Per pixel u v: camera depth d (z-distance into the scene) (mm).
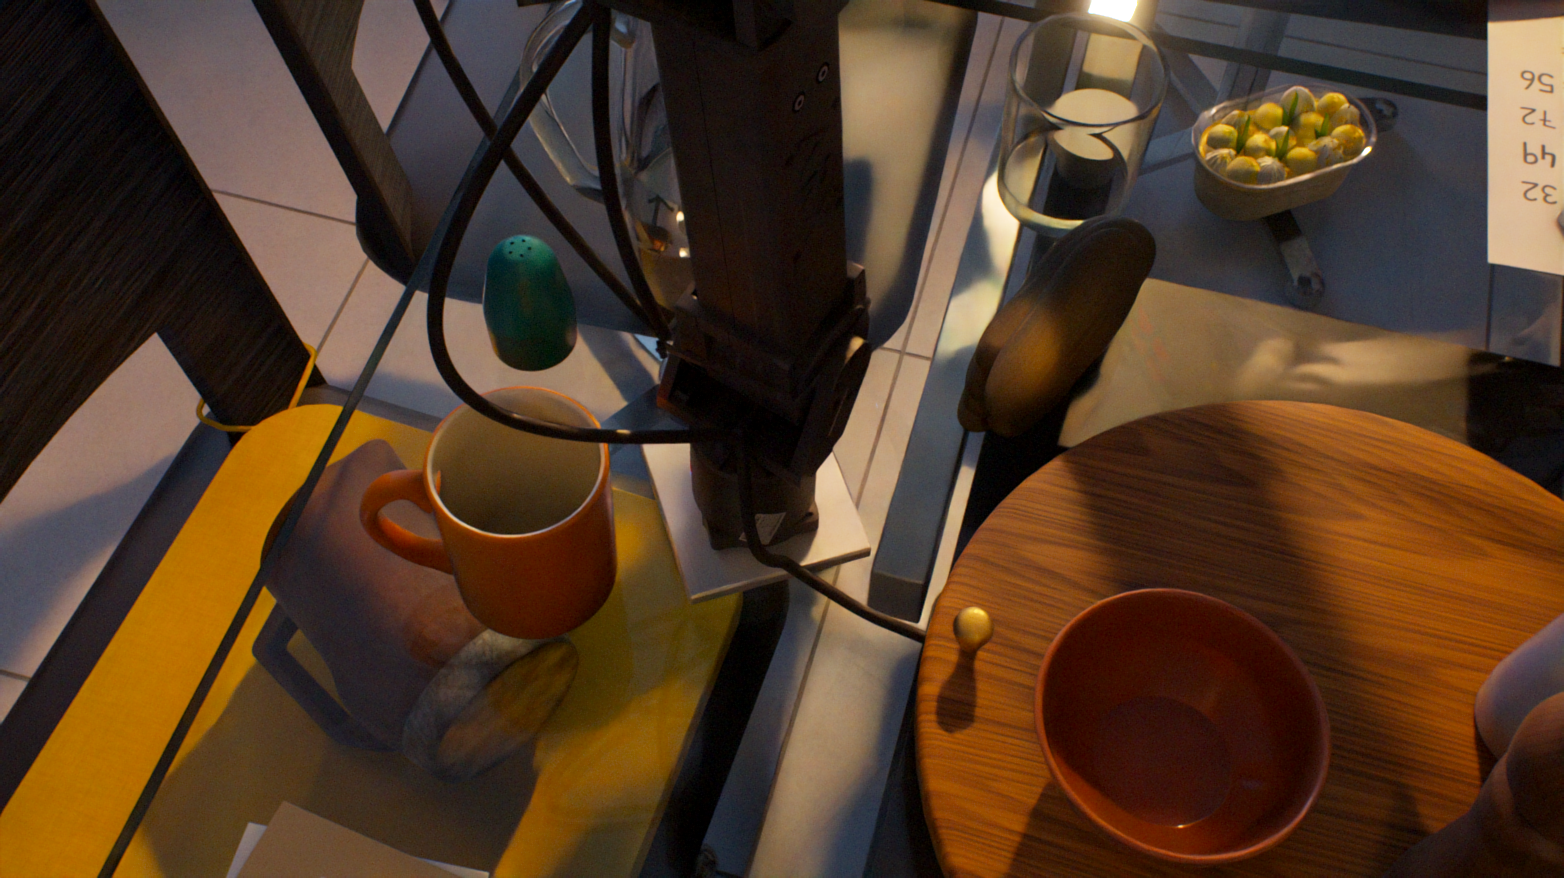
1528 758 569
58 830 1032
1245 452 831
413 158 1371
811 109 612
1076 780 718
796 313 701
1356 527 808
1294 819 676
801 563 827
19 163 997
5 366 1028
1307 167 934
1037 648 771
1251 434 837
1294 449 832
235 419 1204
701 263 702
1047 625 777
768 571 824
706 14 557
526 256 848
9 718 1103
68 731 1068
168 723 1071
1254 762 726
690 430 751
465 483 805
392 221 1284
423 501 760
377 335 1857
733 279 696
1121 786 726
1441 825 726
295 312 1873
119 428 1785
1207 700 745
